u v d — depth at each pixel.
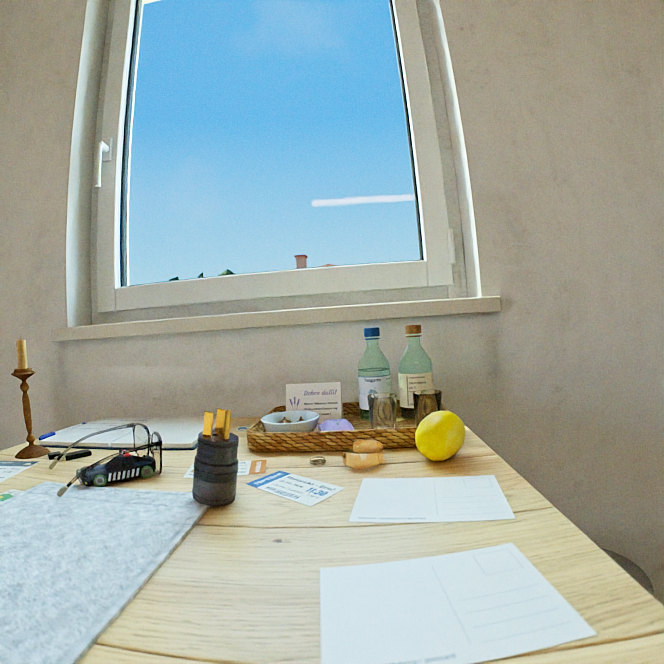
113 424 0.721
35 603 0.195
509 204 0.794
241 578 0.247
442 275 0.882
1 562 0.234
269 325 0.805
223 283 0.921
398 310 0.785
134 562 0.255
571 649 0.154
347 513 0.348
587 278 0.781
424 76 0.882
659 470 0.765
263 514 0.353
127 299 0.941
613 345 0.776
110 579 0.230
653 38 0.758
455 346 0.804
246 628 0.195
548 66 0.782
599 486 0.778
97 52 0.947
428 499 0.361
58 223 0.876
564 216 0.784
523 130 0.789
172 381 0.851
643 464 0.769
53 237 0.877
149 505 0.362
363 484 0.415
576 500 0.782
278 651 0.176
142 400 0.857
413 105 0.885
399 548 0.278
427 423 0.466
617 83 0.768
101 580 0.228
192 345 0.847
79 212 0.925
